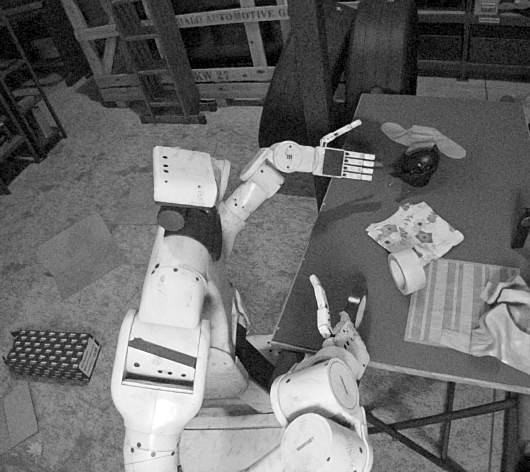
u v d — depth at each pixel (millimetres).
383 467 1449
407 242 1110
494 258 1041
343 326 670
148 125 3611
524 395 816
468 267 1036
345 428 500
